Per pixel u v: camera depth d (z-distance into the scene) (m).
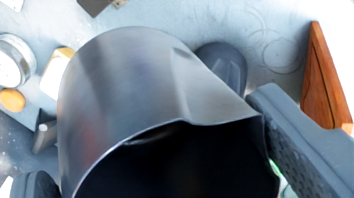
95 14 0.446
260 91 0.108
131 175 0.187
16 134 0.680
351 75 0.436
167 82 0.104
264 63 0.458
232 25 0.431
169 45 0.143
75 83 0.131
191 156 0.186
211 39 0.453
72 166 0.092
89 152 0.088
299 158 0.084
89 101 0.109
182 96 0.099
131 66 0.117
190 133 0.201
